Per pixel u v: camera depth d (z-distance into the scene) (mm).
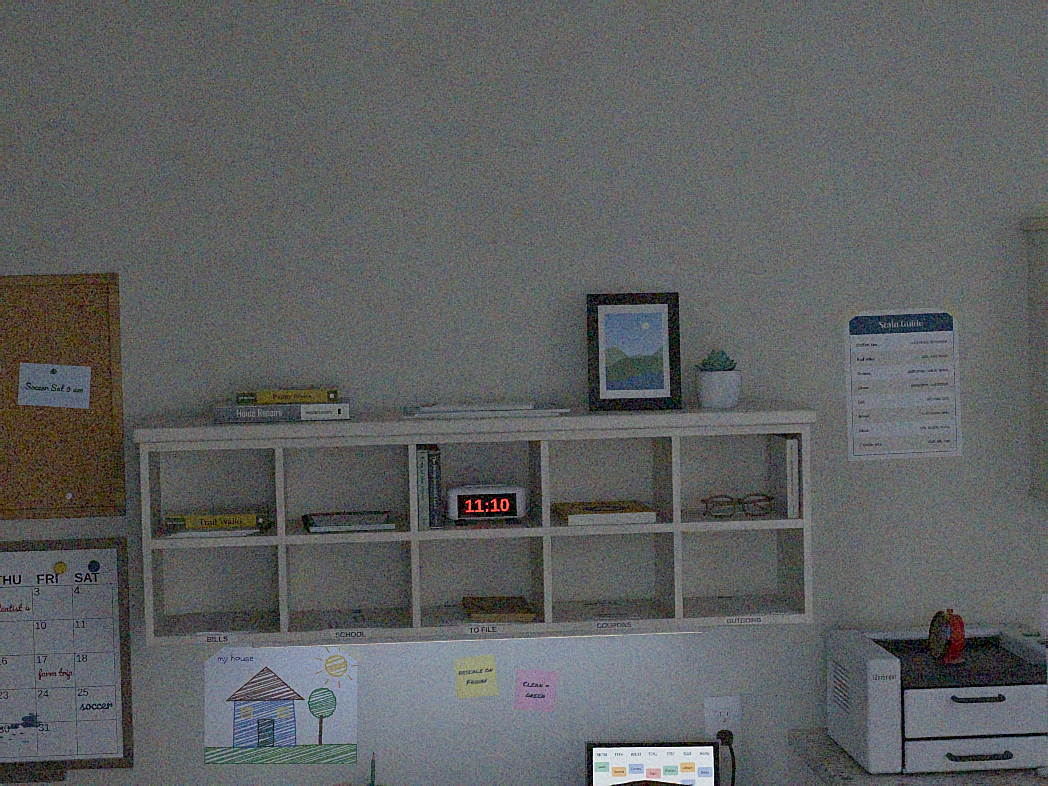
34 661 4340
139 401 4343
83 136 4311
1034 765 4046
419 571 4132
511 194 4379
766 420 4150
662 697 4450
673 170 4401
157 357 4342
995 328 4465
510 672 4424
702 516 4259
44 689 4344
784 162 4416
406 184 4362
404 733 4414
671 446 4158
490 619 4165
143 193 4325
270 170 4341
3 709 4340
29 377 4312
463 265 4378
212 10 4318
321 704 4398
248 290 4349
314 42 4335
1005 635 4302
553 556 4407
